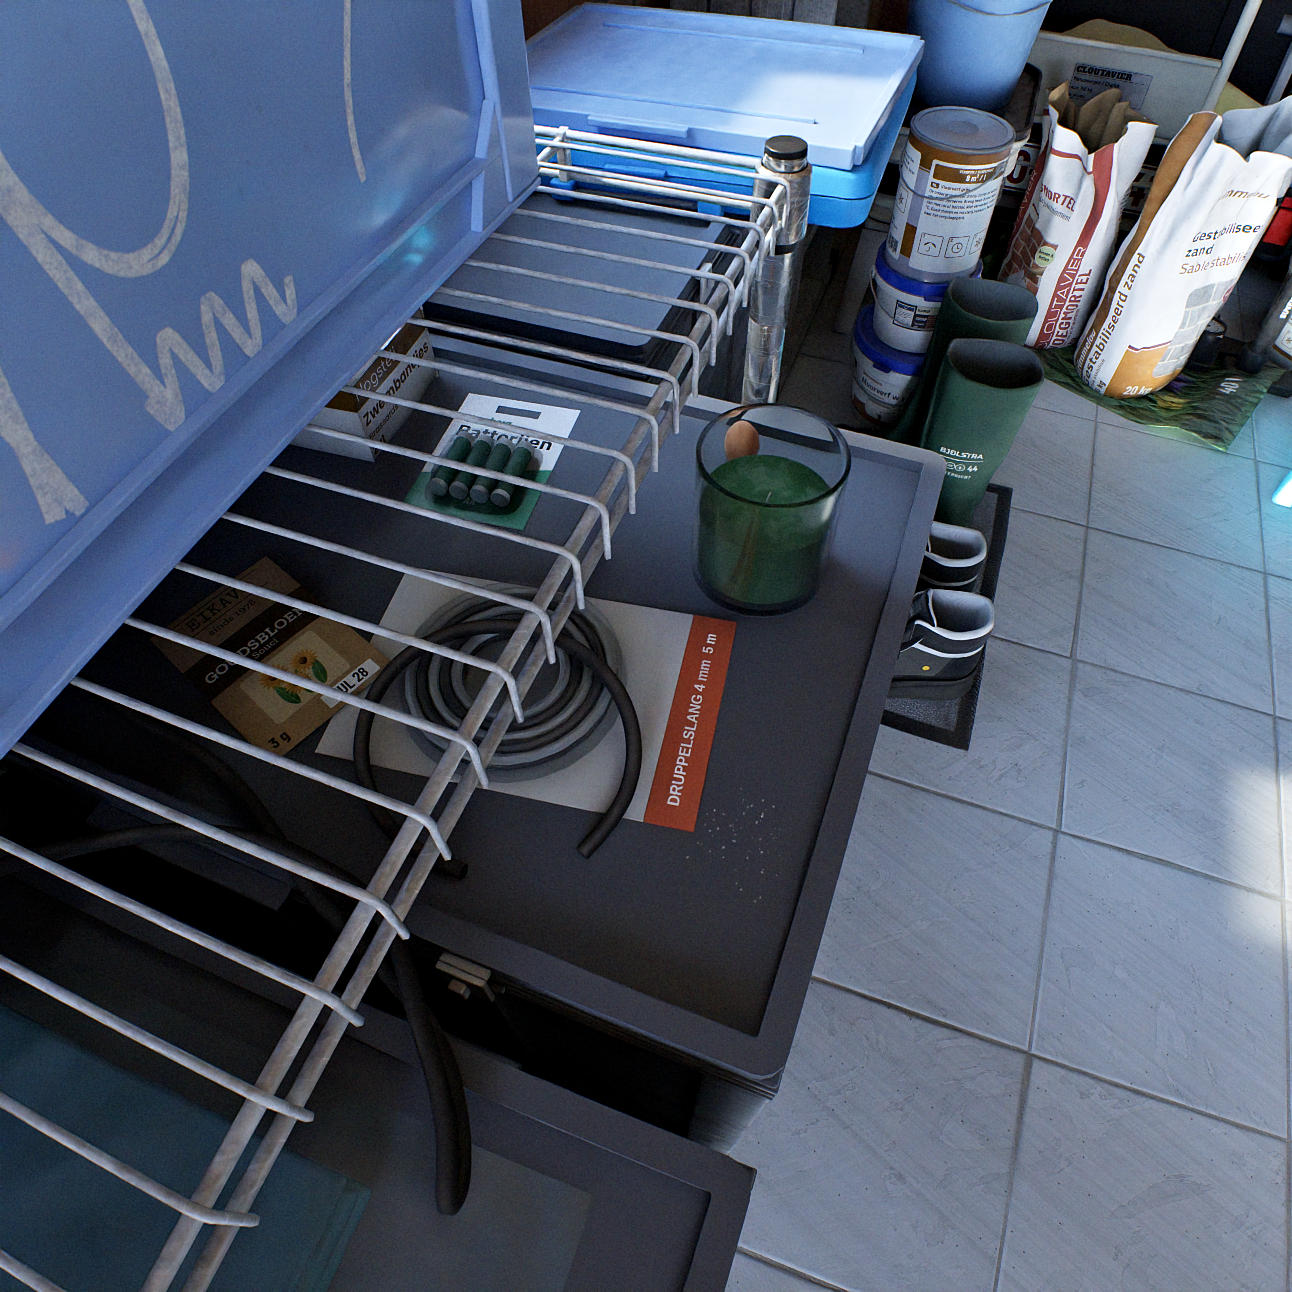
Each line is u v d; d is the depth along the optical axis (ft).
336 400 1.751
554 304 2.396
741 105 2.605
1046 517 5.073
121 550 0.903
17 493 0.769
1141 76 5.339
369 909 0.760
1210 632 4.557
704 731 1.460
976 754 4.142
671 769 1.419
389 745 1.452
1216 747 4.140
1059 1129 3.177
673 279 2.411
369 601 1.643
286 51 0.897
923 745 4.176
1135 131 4.882
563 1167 1.084
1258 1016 3.394
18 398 0.742
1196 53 7.027
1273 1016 3.391
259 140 0.904
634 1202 1.060
